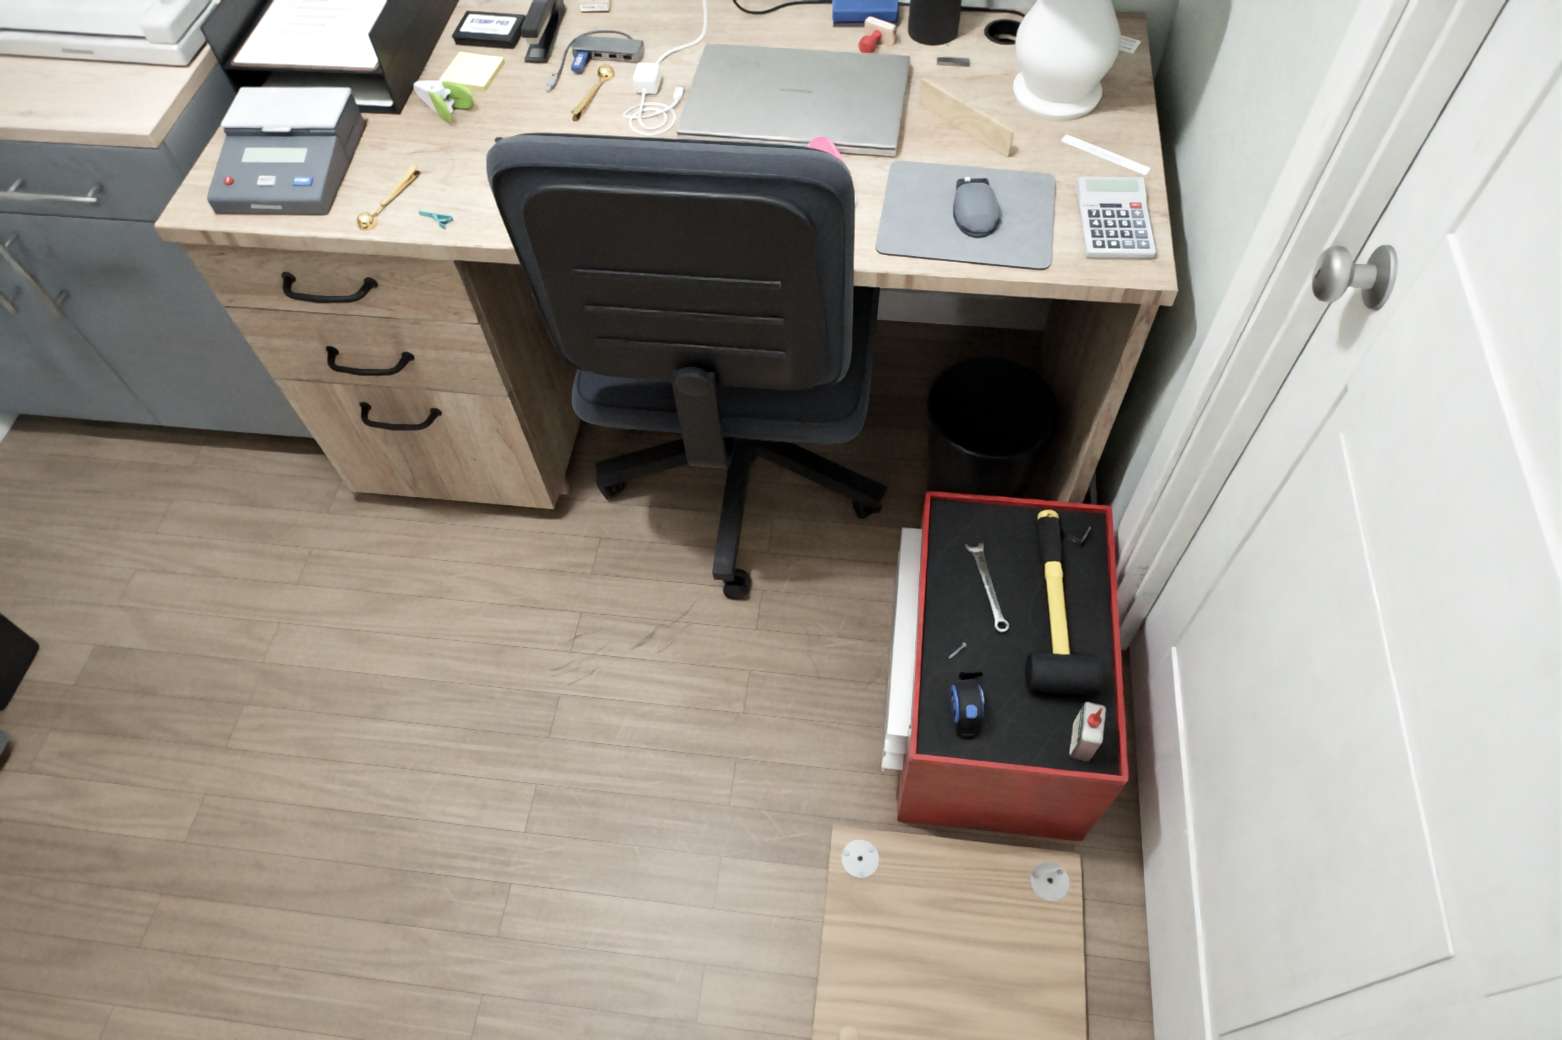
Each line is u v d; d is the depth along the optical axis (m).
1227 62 1.334
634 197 1.128
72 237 1.641
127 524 2.053
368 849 1.683
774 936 1.588
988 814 1.591
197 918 1.633
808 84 1.515
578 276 1.264
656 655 1.856
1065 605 1.558
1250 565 1.276
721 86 1.520
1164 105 1.650
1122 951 1.559
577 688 1.826
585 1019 1.534
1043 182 1.403
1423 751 0.856
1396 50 0.870
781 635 1.869
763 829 1.678
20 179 1.541
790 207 1.115
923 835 1.647
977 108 1.502
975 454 1.743
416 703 1.821
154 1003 1.566
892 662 1.552
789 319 1.289
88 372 1.956
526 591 1.938
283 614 1.929
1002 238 1.346
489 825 1.698
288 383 1.734
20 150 1.497
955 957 1.546
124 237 1.626
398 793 1.733
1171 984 1.430
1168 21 1.647
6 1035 1.549
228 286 1.543
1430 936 0.815
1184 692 1.506
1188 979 1.362
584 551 1.982
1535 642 0.715
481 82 1.564
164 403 2.014
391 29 1.492
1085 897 1.603
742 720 1.782
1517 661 0.732
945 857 1.626
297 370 1.700
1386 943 0.880
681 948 1.583
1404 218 0.954
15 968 1.601
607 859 1.661
